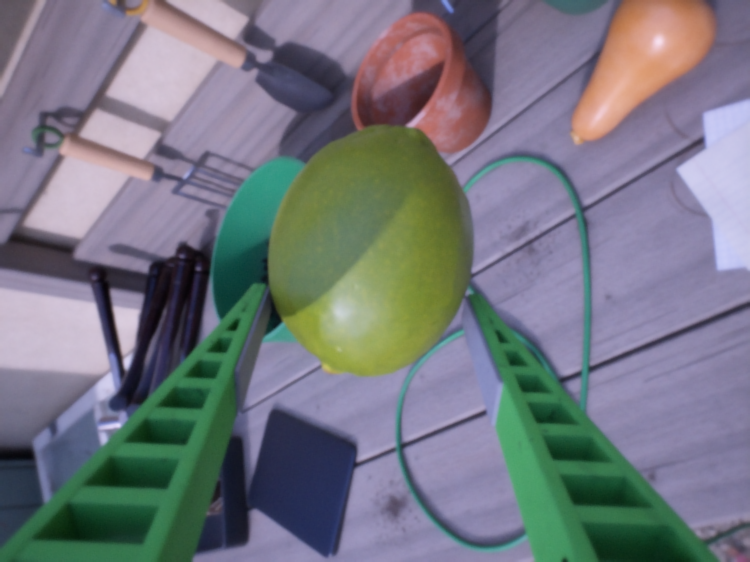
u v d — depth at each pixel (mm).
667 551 89
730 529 472
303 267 139
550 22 511
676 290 391
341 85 725
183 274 842
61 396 1524
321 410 629
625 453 394
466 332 162
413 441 543
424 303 137
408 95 568
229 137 767
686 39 371
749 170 371
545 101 498
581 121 436
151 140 788
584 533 86
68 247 961
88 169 812
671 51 377
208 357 127
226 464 694
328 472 592
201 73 708
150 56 672
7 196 778
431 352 529
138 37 647
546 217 475
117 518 88
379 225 132
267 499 650
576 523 88
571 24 495
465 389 499
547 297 460
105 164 698
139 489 90
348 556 558
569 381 433
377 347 141
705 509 354
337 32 656
